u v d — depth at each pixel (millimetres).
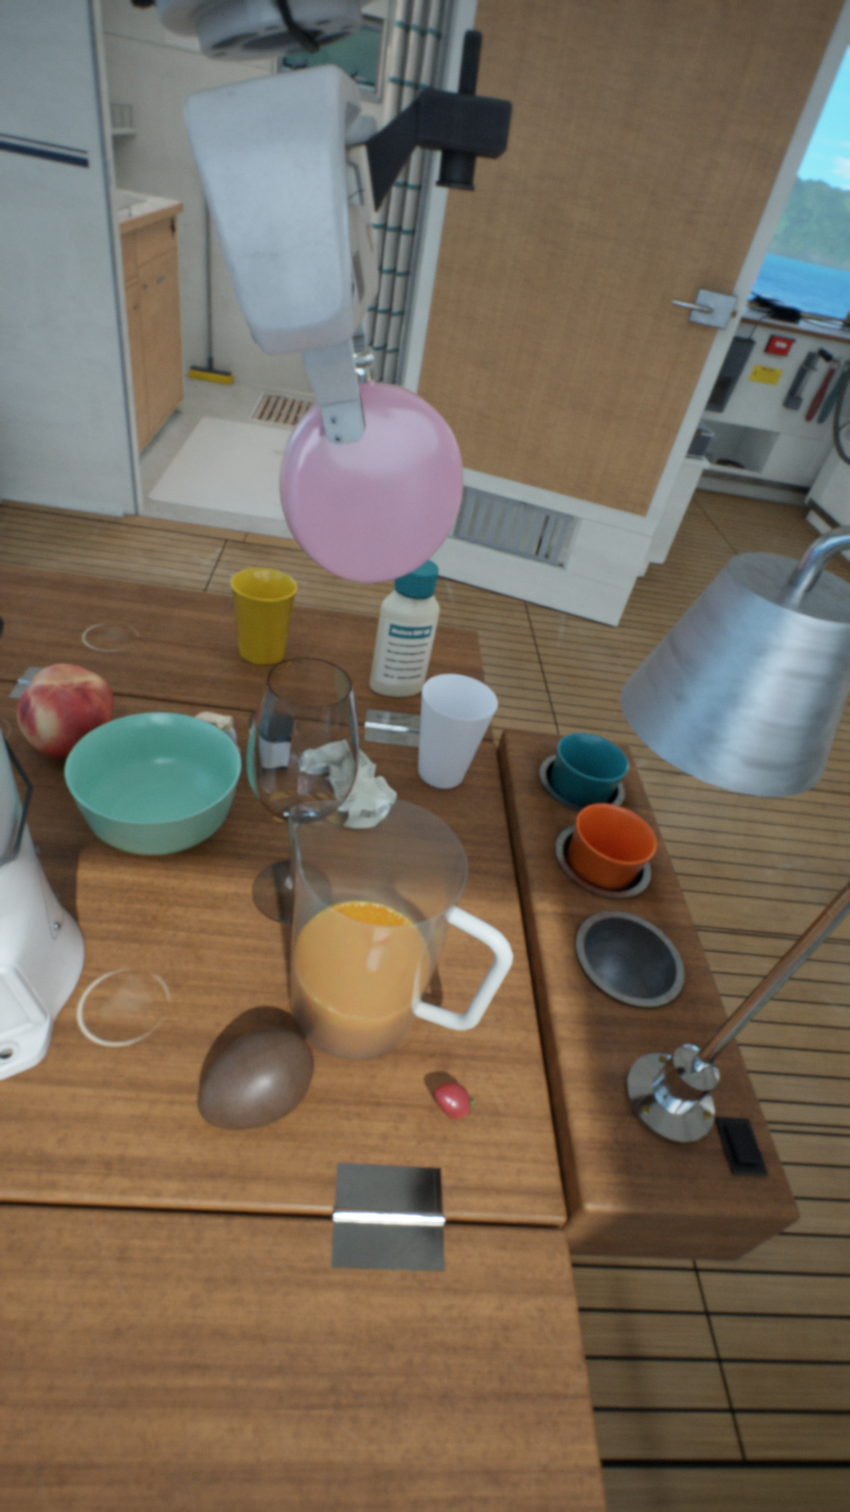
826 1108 1383
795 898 1795
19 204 2123
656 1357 1045
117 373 2422
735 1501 943
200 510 2869
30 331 2338
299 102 221
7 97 1970
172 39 3270
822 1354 1082
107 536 2586
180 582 2434
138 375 2885
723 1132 509
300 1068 470
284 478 359
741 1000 1538
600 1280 1106
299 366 4159
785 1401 1032
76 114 1994
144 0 270
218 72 3345
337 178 229
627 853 709
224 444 3438
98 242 2185
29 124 2006
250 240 236
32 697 659
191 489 2998
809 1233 1208
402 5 2770
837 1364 1076
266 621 836
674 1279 1124
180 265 3834
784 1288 1140
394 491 374
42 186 2096
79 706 664
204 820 608
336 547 380
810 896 1809
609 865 649
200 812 594
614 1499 926
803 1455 990
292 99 221
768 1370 1056
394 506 379
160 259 2992
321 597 2515
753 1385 1039
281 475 362
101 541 2552
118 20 3230
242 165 227
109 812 659
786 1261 1170
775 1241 1190
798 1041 1485
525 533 2808
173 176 3591
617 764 770
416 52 2894
